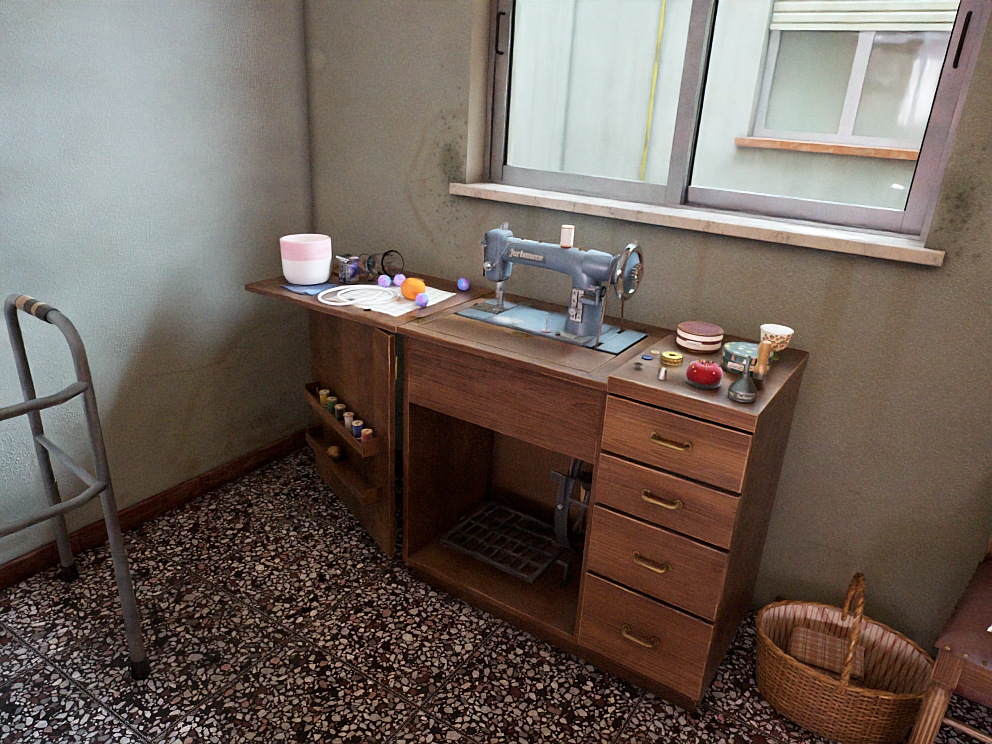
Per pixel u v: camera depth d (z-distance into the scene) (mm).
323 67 2322
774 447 1629
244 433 2526
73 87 1798
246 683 1693
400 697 1678
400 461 2634
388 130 2252
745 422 1360
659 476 1496
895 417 1690
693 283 1860
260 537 2222
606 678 1765
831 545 1859
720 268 1812
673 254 1867
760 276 1764
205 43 2056
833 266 1670
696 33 1779
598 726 1632
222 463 2477
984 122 1447
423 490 2021
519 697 1696
